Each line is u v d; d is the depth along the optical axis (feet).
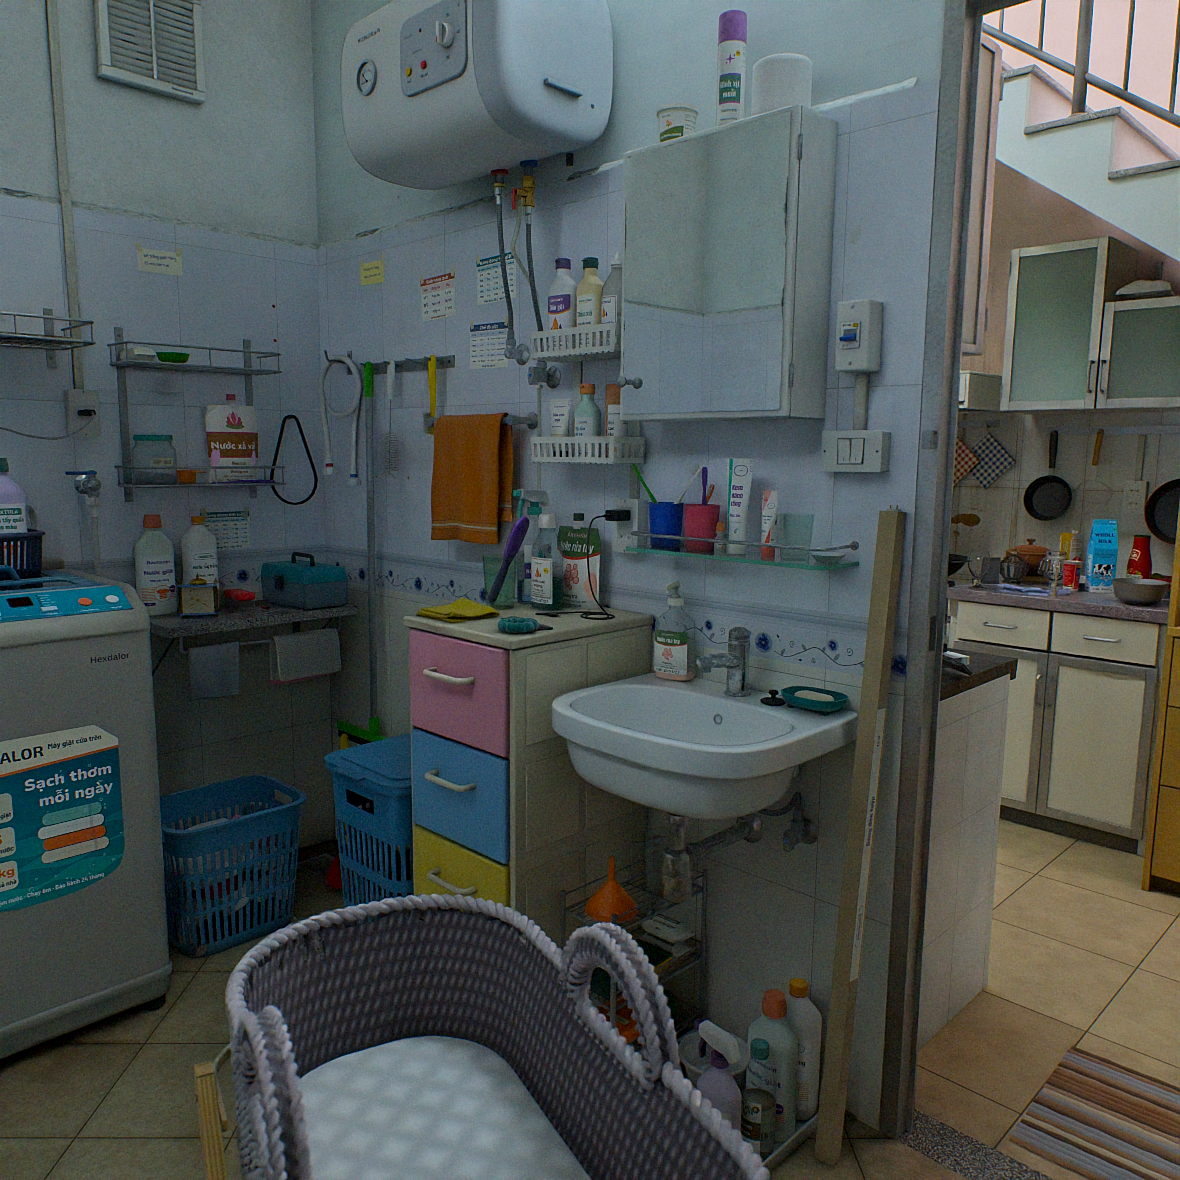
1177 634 9.311
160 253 8.820
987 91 6.384
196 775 9.607
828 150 5.708
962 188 5.383
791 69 5.579
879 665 5.689
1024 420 12.857
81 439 8.514
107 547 8.769
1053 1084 6.692
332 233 9.758
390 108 6.974
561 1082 4.004
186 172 8.947
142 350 8.412
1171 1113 6.409
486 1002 4.539
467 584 8.708
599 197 7.139
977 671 7.177
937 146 5.353
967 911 7.478
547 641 6.390
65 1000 6.961
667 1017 3.364
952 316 5.466
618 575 7.383
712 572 6.746
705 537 6.412
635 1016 3.408
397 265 8.973
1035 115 9.961
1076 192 9.586
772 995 6.110
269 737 10.134
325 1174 3.663
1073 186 9.600
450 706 6.683
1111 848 10.797
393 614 9.592
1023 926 8.984
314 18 9.603
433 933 4.575
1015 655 11.267
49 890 6.800
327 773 10.687
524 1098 4.116
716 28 6.331
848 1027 5.883
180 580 8.810
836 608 6.085
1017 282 11.690
